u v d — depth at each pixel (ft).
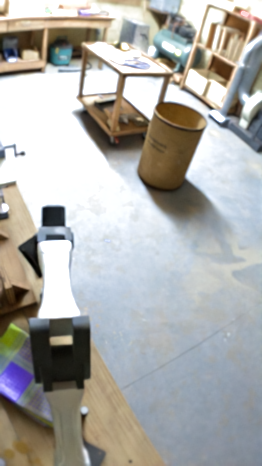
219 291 6.726
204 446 4.453
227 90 11.805
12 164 8.165
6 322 2.482
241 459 4.303
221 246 7.664
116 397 2.259
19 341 2.362
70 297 1.539
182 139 7.263
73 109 10.799
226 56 11.734
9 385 2.109
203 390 5.165
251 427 4.763
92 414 2.134
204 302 6.459
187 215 8.167
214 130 11.928
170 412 4.807
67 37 13.886
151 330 5.806
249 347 5.912
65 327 1.484
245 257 7.580
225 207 8.738
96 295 6.081
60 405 1.421
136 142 10.057
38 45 13.460
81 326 1.394
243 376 5.460
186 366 5.434
